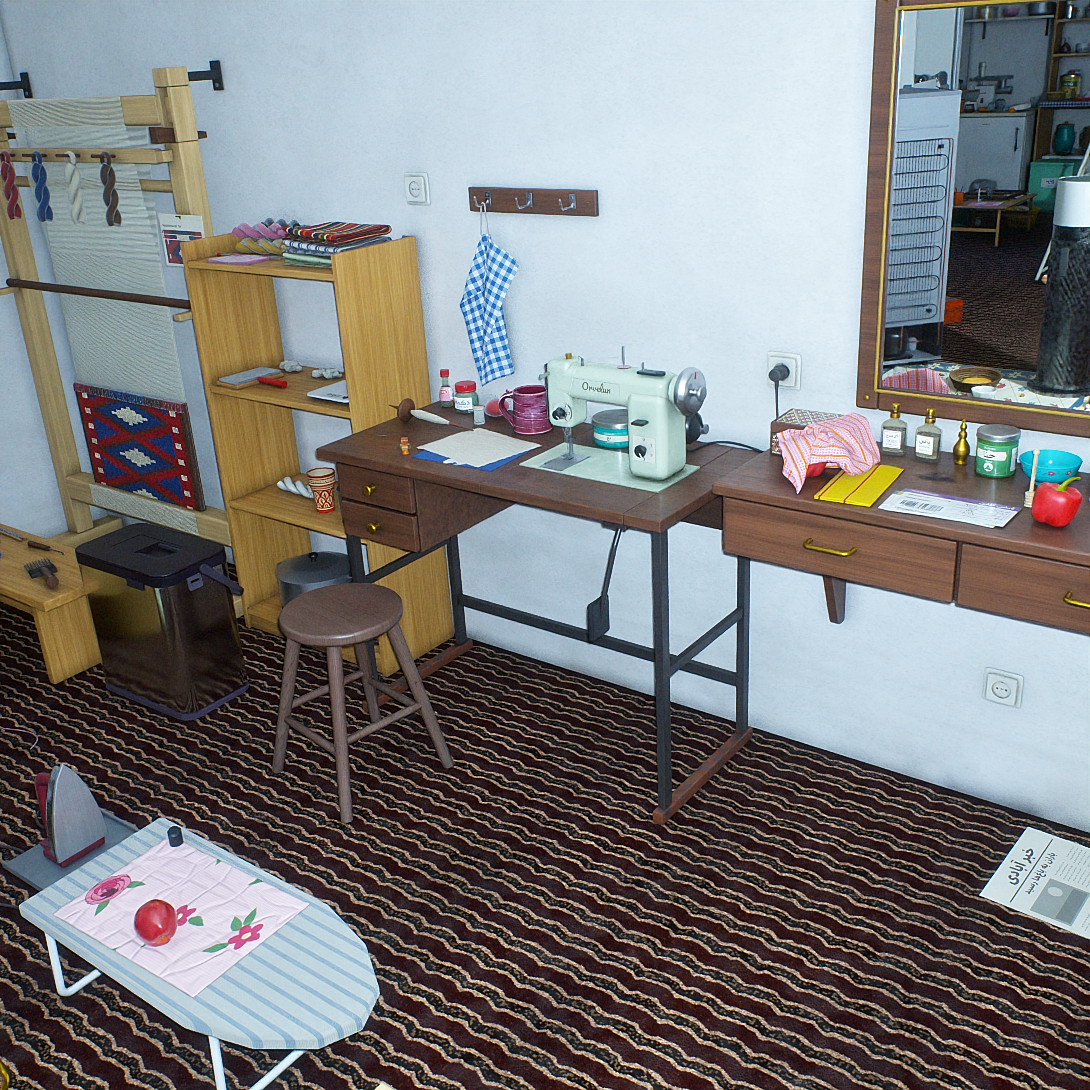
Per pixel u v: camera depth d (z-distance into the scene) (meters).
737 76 2.463
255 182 3.460
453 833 2.701
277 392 3.321
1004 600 2.085
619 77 2.629
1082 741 2.511
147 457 3.978
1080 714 2.493
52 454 4.326
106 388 3.993
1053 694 2.514
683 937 2.348
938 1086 1.986
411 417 3.094
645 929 2.375
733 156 2.530
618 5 2.570
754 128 2.480
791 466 2.300
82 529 4.425
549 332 2.996
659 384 2.480
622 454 2.748
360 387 3.081
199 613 3.172
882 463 2.422
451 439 2.920
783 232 2.521
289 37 3.182
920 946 2.288
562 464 2.701
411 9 2.907
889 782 2.786
